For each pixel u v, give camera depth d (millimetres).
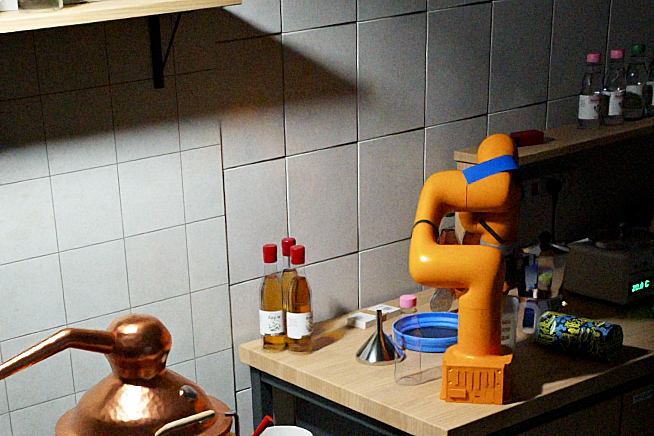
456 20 2796
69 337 2004
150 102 2413
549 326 2490
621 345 2458
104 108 2361
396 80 2750
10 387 2426
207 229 2578
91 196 2401
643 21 3142
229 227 2613
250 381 2773
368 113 2733
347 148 2730
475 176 2353
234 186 2589
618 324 2645
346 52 2649
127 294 2514
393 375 2459
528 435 2361
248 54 2512
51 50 2266
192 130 2486
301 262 2536
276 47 2545
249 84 2535
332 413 2602
